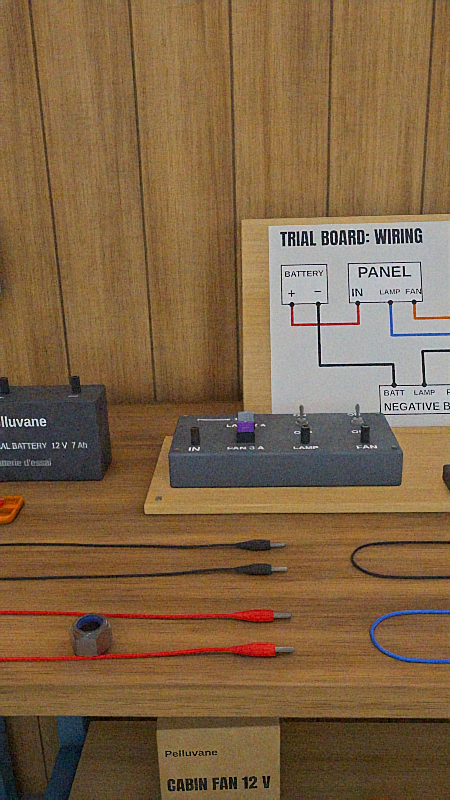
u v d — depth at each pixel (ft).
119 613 2.022
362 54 3.210
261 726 3.472
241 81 3.268
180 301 3.630
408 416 3.189
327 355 3.248
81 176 3.438
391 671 1.765
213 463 2.638
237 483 2.662
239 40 3.210
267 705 1.759
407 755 4.079
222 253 3.539
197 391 3.793
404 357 3.229
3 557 2.326
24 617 2.018
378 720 4.503
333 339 3.257
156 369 3.760
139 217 3.494
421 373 3.215
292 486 2.662
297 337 3.267
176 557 2.296
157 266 3.573
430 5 3.134
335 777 3.950
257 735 3.484
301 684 1.736
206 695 1.756
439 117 3.288
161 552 2.327
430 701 1.736
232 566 2.236
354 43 3.196
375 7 3.144
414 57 3.206
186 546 2.339
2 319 3.698
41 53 3.259
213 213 3.474
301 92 3.274
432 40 3.180
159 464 2.899
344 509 2.536
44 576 2.197
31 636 1.936
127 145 3.382
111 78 3.284
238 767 3.553
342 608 2.014
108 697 1.770
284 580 2.154
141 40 3.225
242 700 1.757
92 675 1.783
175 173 3.417
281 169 3.392
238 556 2.291
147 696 1.764
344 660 1.808
